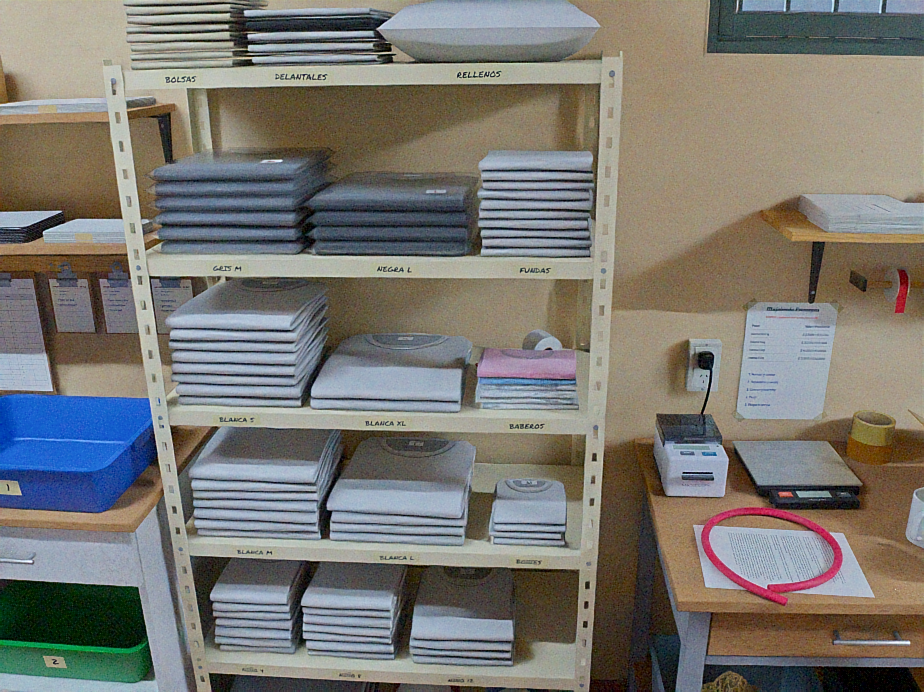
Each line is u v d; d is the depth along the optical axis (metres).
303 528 1.736
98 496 1.615
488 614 1.875
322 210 1.569
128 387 2.103
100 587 2.138
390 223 1.512
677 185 1.835
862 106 1.748
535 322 1.967
